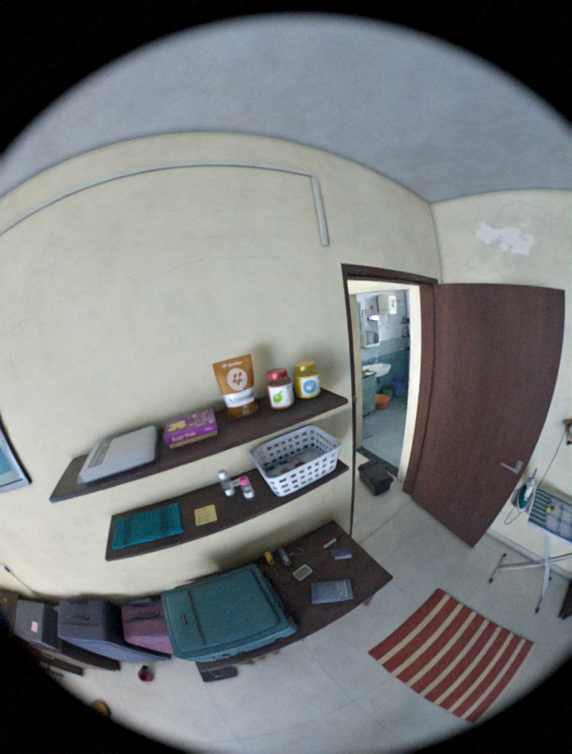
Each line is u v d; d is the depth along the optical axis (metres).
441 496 1.512
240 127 0.358
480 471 1.125
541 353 0.632
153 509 0.605
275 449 0.829
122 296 0.446
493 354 0.934
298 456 0.868
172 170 0.363
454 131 0.246
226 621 0.462
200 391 0.650
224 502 0.657
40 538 0.310
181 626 0.399
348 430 1.052
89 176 0.205
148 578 0.662
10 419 0.261
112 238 0.364
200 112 0.224
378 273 0.898
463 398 1.215
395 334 4.157
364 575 0.789
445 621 0.652
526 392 0.762
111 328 0.453
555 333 0.524
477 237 0.845
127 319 0.474
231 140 0.396
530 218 0.456
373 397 3.596
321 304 0.790
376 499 2.025
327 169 0.611
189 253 0.511
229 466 0.770
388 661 0.508
